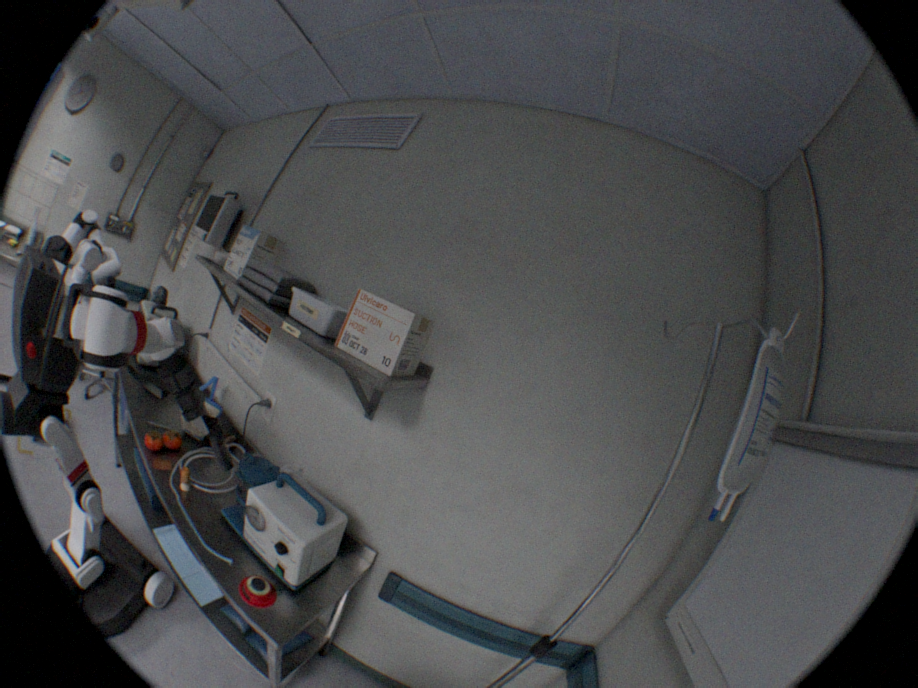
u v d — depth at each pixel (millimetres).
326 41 693
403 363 620
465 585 606
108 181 757
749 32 197
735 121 469
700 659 130
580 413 643
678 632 232
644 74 521
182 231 1380
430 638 575
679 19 296
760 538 227
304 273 923
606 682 279
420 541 662
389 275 831
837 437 161
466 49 675
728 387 555
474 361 726
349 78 932
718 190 641
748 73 304
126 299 230
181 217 1458
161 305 839
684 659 158
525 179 790
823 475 163
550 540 591
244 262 798
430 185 862
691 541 462
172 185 1391
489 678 485
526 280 734
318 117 1137
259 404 813
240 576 357
